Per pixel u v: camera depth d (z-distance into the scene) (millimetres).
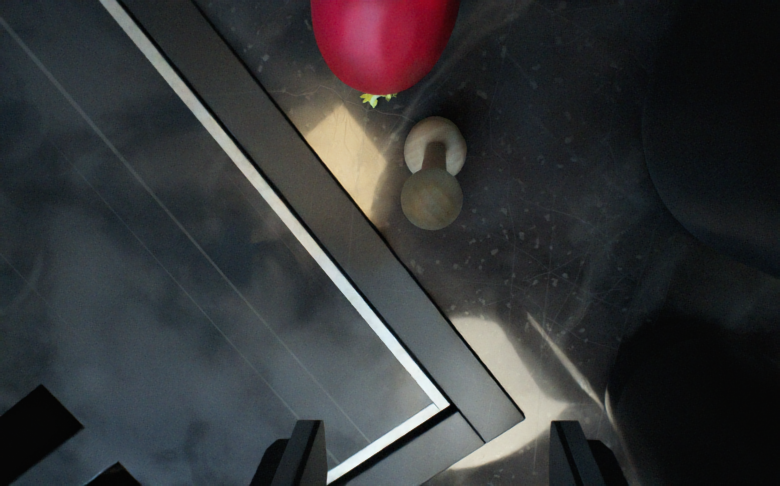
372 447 256
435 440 250
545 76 210
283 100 218
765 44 133
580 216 223
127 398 257
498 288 232
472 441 249
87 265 241
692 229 188
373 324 241
